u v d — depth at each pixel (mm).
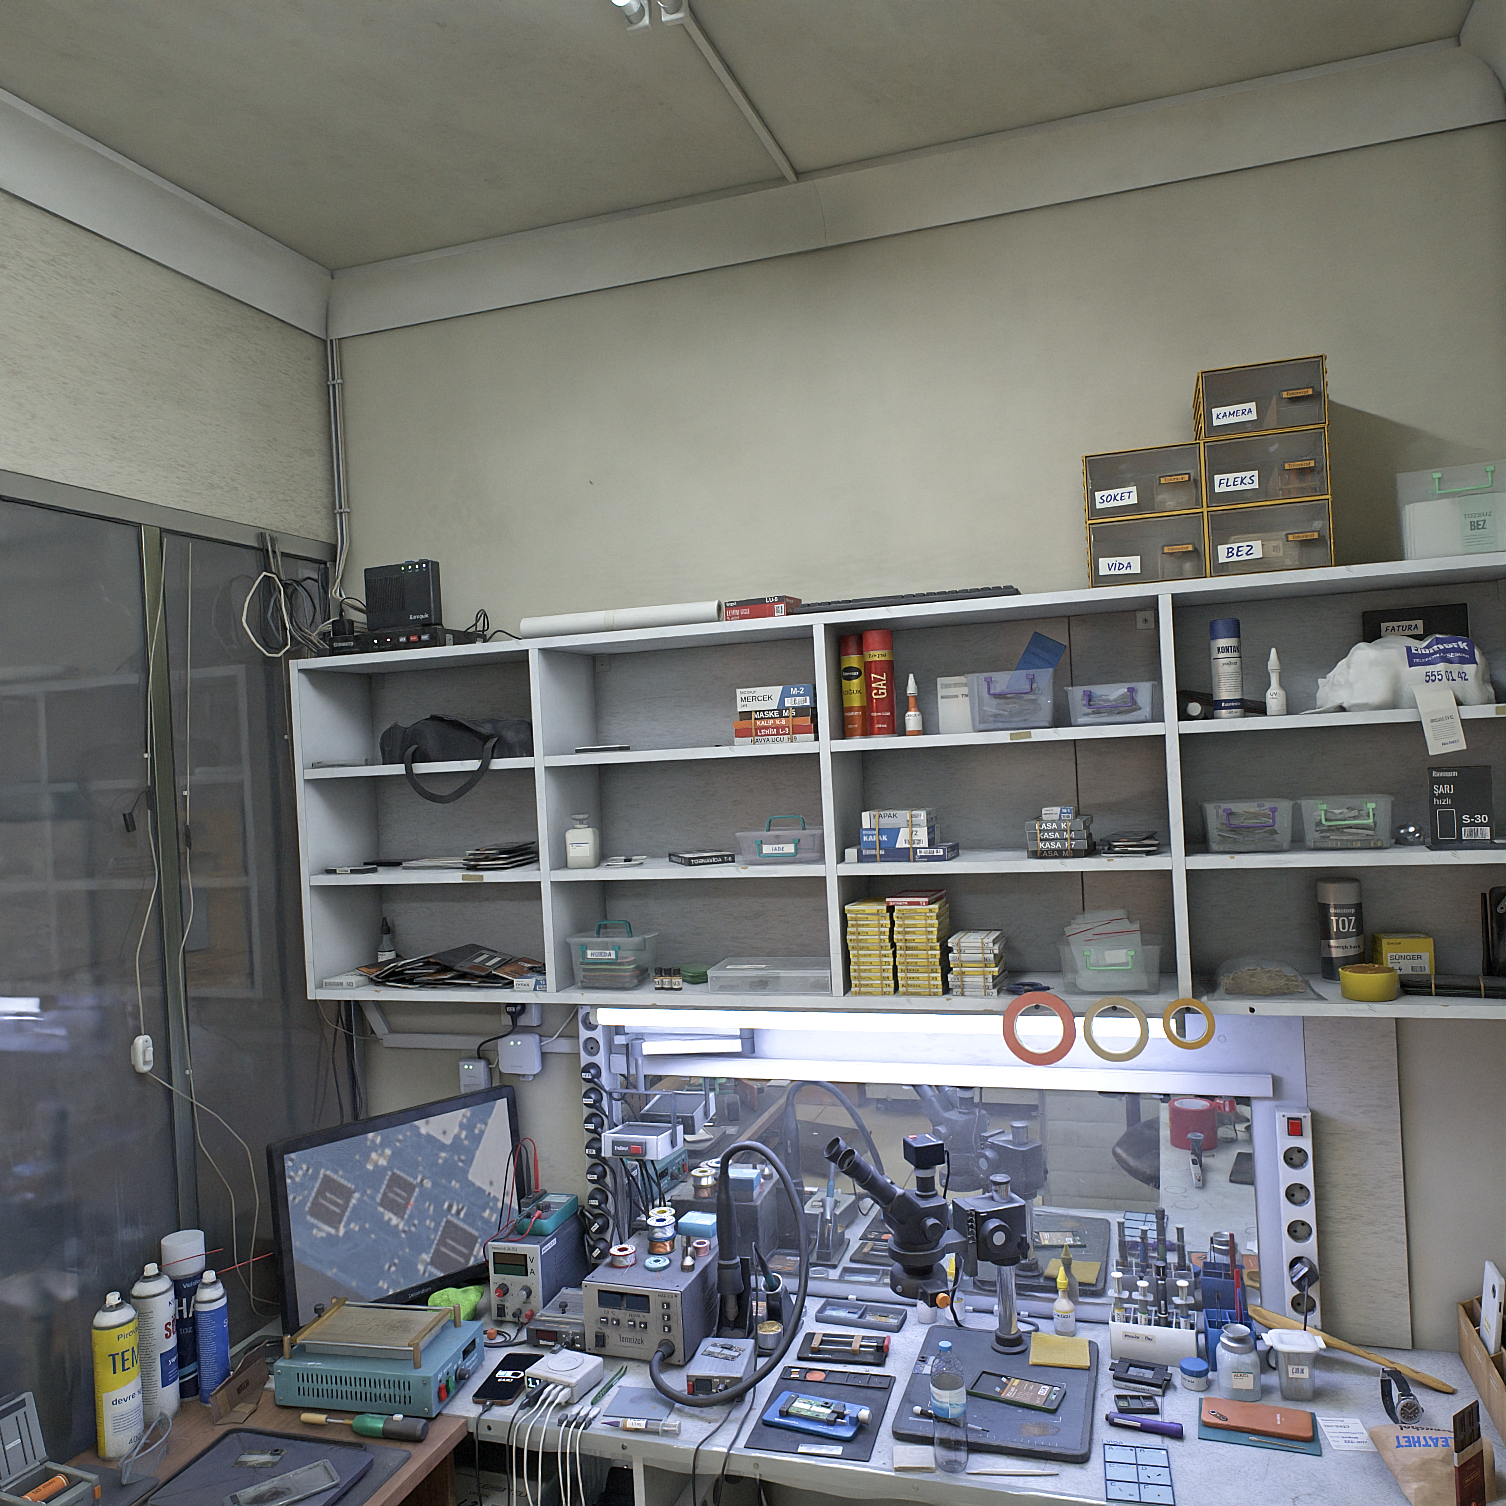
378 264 2519
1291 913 2075
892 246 2274
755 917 2380
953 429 2245
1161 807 2138
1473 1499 1585
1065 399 2181
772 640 2355
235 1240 2265
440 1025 2617
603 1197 2429
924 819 2057
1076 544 2180
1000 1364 2021
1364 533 2033
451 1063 2610
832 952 2091
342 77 1844
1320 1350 2042
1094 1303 2185
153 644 2159
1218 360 2099
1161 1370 1968
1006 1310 2064
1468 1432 1585
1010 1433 1819
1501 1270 1991
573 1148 2522
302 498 2573
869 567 2300
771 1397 1980
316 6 1670
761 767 2370
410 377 2608
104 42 1726
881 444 2288
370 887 2615
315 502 2613
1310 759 2061
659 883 2443
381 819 2646
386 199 2246
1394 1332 2032
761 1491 2265
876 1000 2068
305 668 2423
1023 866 1987
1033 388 2198
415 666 2515
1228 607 2097
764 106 1992
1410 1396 1793
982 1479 1736
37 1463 1791
